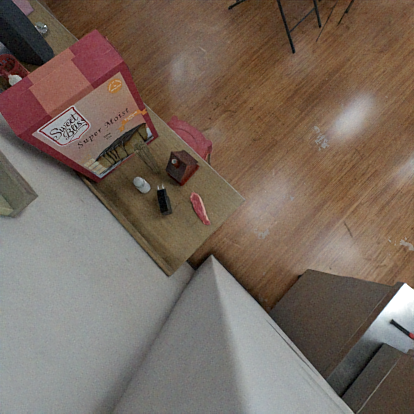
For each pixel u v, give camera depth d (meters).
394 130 1.774
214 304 0.233
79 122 0.640
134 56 1.981
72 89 0.568
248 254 1.618
